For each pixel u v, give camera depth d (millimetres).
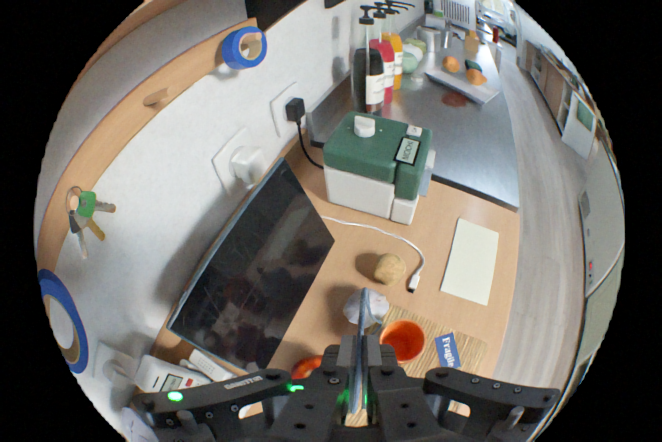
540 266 1332
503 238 465
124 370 263
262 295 345
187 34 222
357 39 664
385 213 486
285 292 380
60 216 141
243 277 317
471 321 388
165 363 247
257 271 335
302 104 487
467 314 396
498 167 568
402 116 679
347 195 488
